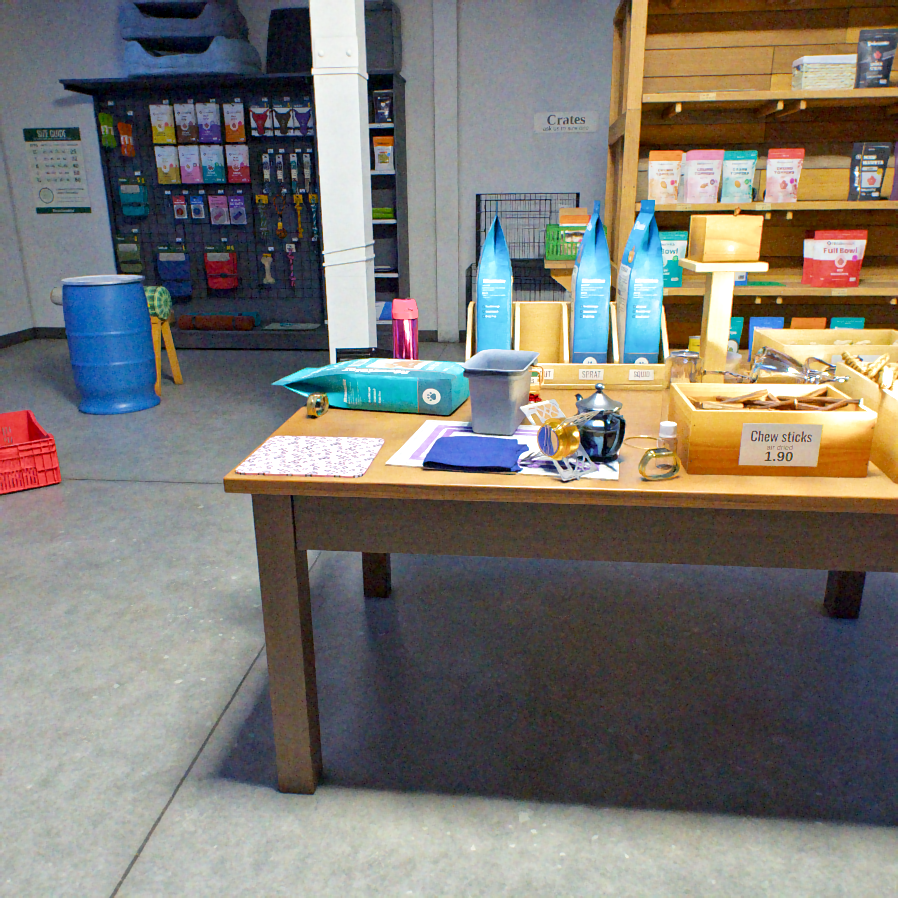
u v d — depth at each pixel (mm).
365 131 2885
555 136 6049
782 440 1320
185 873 1424
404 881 1402
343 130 2801
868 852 1453
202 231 6550
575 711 1860
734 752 1717
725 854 1452
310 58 5925
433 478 1350
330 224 2909
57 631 2231
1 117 6470
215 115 6045
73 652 2126
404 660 2072
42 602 2393
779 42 3456
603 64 5857
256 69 5909
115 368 4419
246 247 6551
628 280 1903
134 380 4497
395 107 5664
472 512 1380
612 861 1439
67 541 2821
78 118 6404
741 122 3573
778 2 3410
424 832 1510
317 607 2346
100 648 2144
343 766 1688
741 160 3392
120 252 6457
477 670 2025
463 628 2223
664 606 2330
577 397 1496
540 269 5761
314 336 6241
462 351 6218
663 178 3354
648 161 3666
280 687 1532
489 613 2301
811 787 1613
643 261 1888
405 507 1391
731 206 3320
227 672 2028
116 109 6269
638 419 1692
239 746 1753
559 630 2207
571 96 5949
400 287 6064
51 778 1662
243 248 6556
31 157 6540
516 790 1614
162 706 1895
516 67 5929
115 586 2488
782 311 3809
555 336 2147
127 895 1380
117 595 2431
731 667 2026
